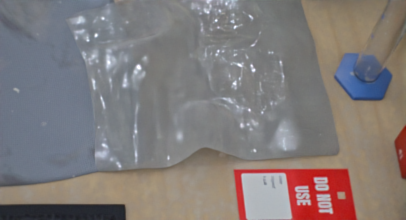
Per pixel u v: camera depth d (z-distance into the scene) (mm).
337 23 1119
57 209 948
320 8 1126
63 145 986
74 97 1016
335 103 1065
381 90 1074
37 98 1009
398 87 1089
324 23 1116
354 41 1110
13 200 950
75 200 961
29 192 957
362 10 1134
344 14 1127
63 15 1064
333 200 1005
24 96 1007
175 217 969
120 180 979
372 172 1030
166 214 969
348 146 1041
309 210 995
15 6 1060
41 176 966
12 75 1017
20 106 1001
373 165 1034
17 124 990
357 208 1006
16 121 992
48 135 990
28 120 994
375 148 1045
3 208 941
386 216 1007
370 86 1071
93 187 970
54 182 966
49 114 1002
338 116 1057
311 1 1129
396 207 1014
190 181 991
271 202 992
